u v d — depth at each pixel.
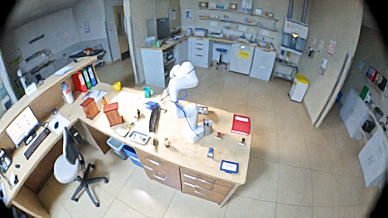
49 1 1.552
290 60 3.429
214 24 3.695
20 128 0.783
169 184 1.369
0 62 0.892
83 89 1.575
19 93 2.505
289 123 2.329
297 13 2.534
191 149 1.018
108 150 1.852
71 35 4.063
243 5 2.879
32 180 0.994
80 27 3.970
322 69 1.993
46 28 2.823
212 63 4.151
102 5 3.162
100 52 3.971
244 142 1.043
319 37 2.034
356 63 2.062
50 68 3.650
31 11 1.338
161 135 1.114
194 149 1.018
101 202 1.262
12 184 0.439
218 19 3.354
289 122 2.350
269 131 2.190
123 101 1.458
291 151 1.848
